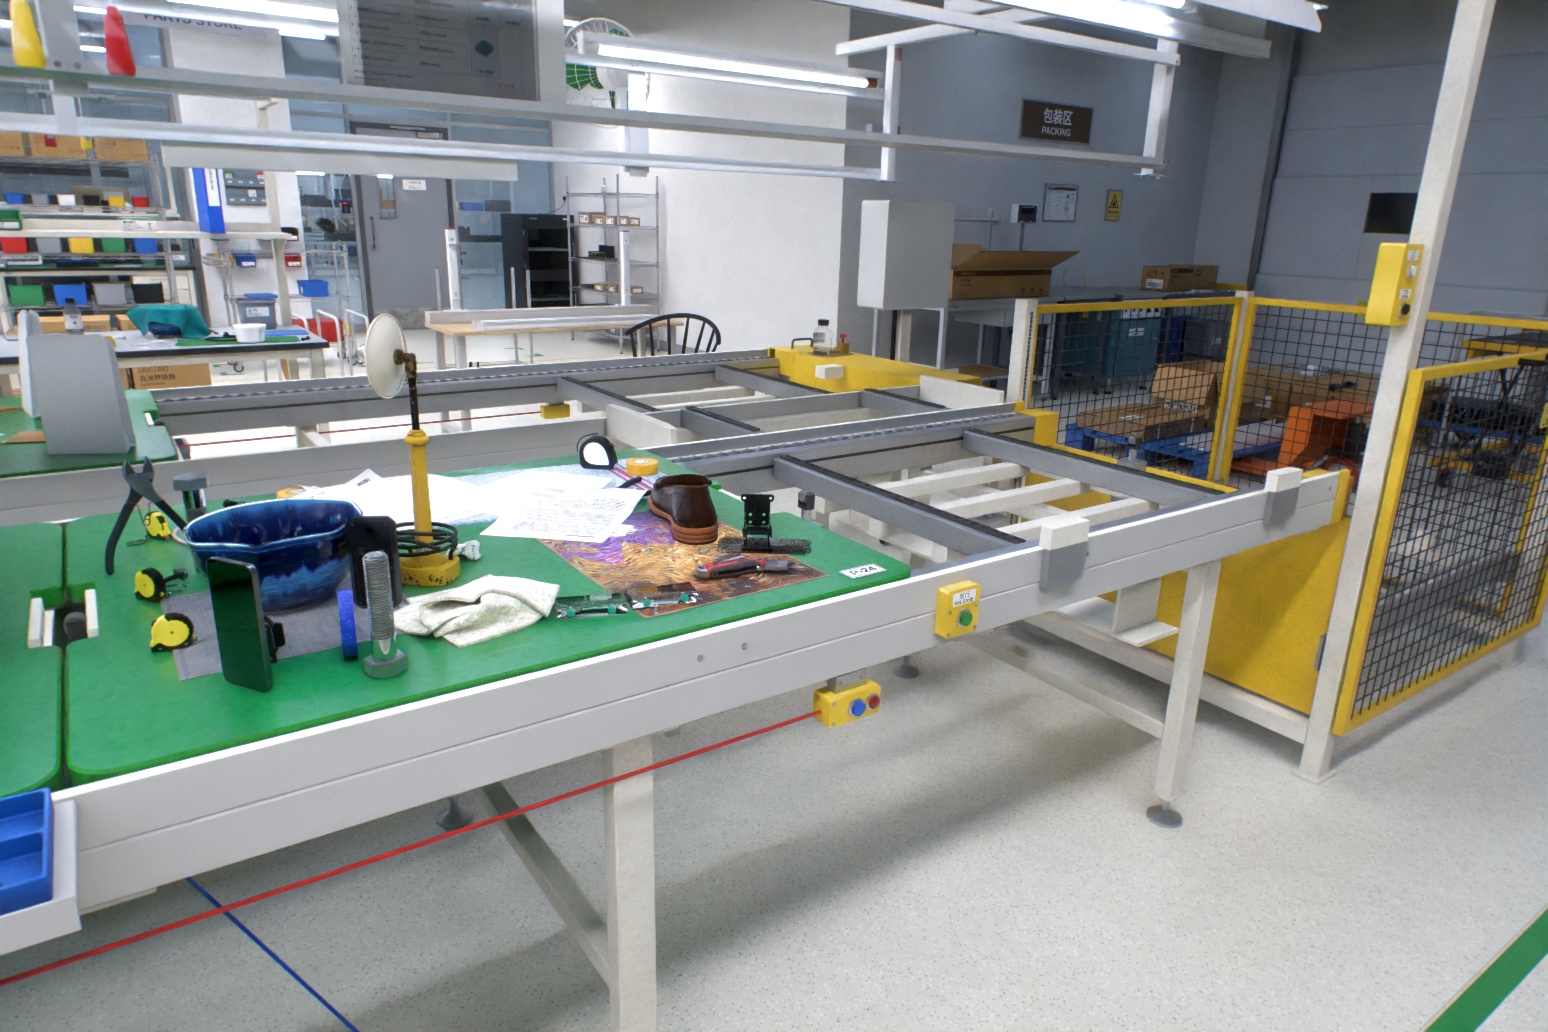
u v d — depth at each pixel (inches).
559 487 75.11
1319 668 94.87
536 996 67.21
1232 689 103.39
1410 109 315.85
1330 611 94.36
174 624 46.33
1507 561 109.45
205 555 48.12
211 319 363.13
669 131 355.81
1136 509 89.83
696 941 72.68
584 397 128.89
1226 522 78.44
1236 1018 66.91
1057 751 100.15
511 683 44.86
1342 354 340.84
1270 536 83.30
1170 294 315.85
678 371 147.03
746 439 96.27
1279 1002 68.40
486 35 63.57
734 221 329.73
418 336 407.07
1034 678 116.06
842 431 103.21
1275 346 359.71
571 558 60.30
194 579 55.47
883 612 57.96
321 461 87.84
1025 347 118.45
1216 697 103.72
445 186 419.20
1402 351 84.02
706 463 90.23
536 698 45.79
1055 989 69.03
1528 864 84.13
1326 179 338.31
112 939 71.37
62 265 326.81
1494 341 197.36
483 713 44.39
